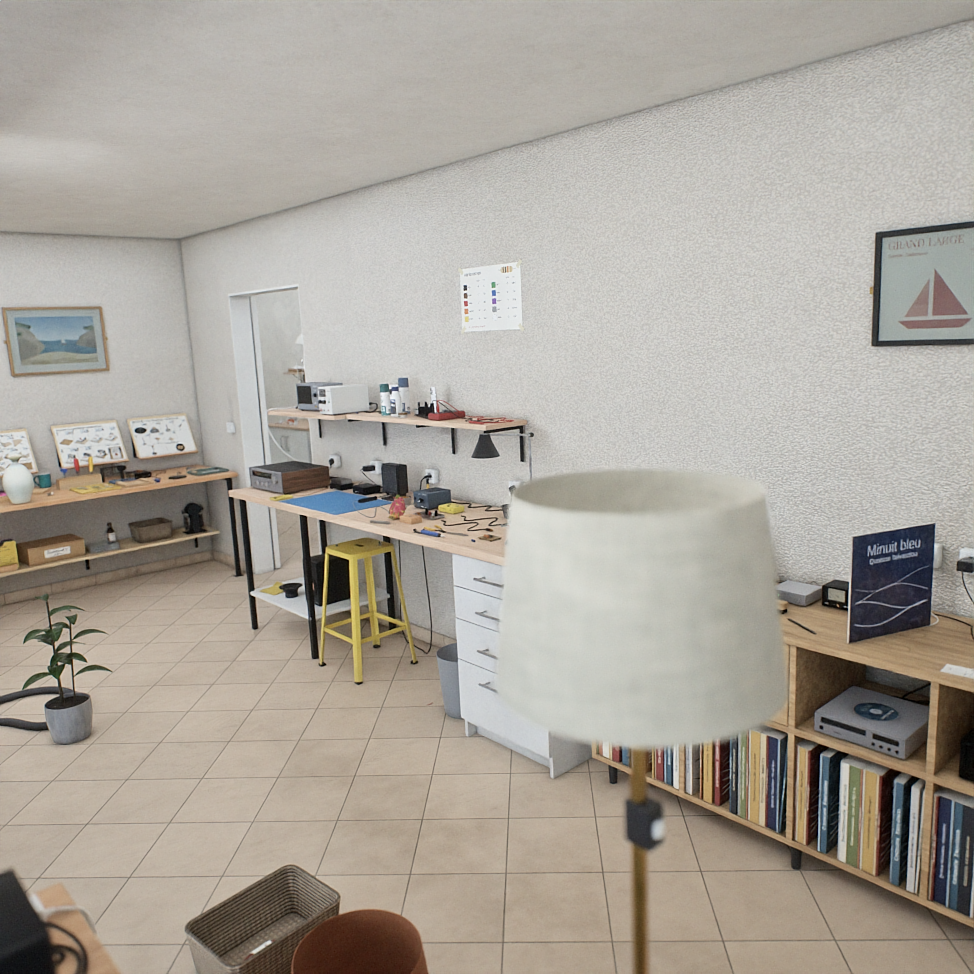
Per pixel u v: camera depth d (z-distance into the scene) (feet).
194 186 14.027
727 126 9.568
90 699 12.306
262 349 31.813
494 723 11.189
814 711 8.518
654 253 10.559
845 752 7.891
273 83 8.641
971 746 7.132
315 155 12.081
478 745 11.528
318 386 15.413
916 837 7.523
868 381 8.831
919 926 7.756
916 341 8.361
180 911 8.403
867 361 8.806
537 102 9.793
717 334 10.072
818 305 9.103
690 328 10.337
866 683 9.211
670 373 10.657
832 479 9.287
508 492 13.263
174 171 12.759
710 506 3.772
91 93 8.711
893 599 7.970
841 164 8.695
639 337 10.928
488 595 10.901
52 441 19.310
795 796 8.407
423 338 14.256
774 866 8.699
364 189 14.846
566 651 3.053
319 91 8.988
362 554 13.702
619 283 11.033
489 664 11.075
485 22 7.203
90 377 19.720
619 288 11.045
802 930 7.770
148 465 20.846
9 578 19.003
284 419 31.380
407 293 14.392
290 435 28.149
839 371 9.043
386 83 8.808
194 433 21.551
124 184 13.597
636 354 11.005
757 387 9.789
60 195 14.311
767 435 9.789
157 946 7.926
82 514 19.917
